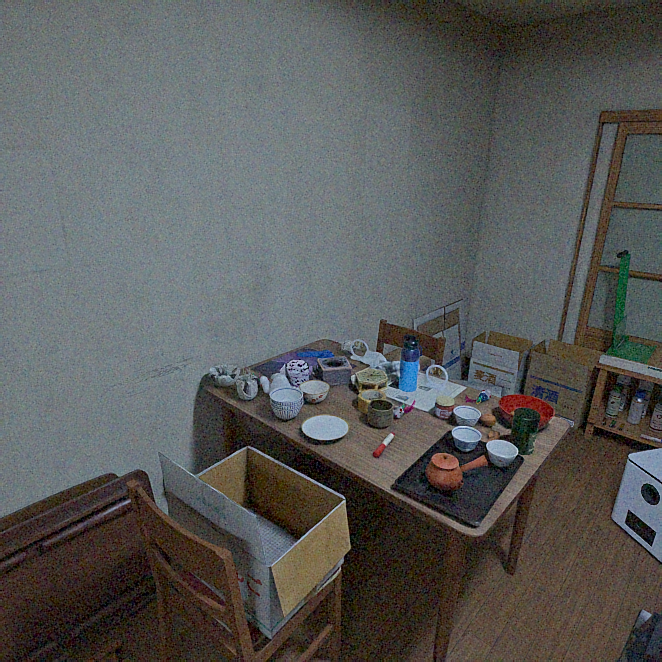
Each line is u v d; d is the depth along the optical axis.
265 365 2.088
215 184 1.763
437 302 3.330
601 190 2.941
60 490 1.599
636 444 2.817
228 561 0.985
